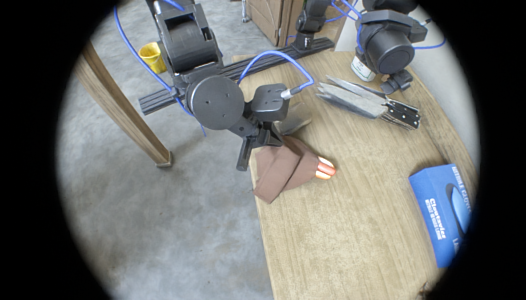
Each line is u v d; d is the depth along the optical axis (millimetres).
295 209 411
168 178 1316
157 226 1159
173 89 229
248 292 1030
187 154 1415
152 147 1119
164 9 198
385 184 454
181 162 1381
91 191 1215
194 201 1256
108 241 1078
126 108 840
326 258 368
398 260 371
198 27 216
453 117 480
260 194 419
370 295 337
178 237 1141
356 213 416
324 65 655
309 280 347
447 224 348
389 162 485
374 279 352
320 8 489
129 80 1748
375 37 256
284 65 637
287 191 429
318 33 2367
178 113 1589
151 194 1252
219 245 1141
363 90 562
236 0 2709
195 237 1151
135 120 919
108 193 1224
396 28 238
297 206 415
